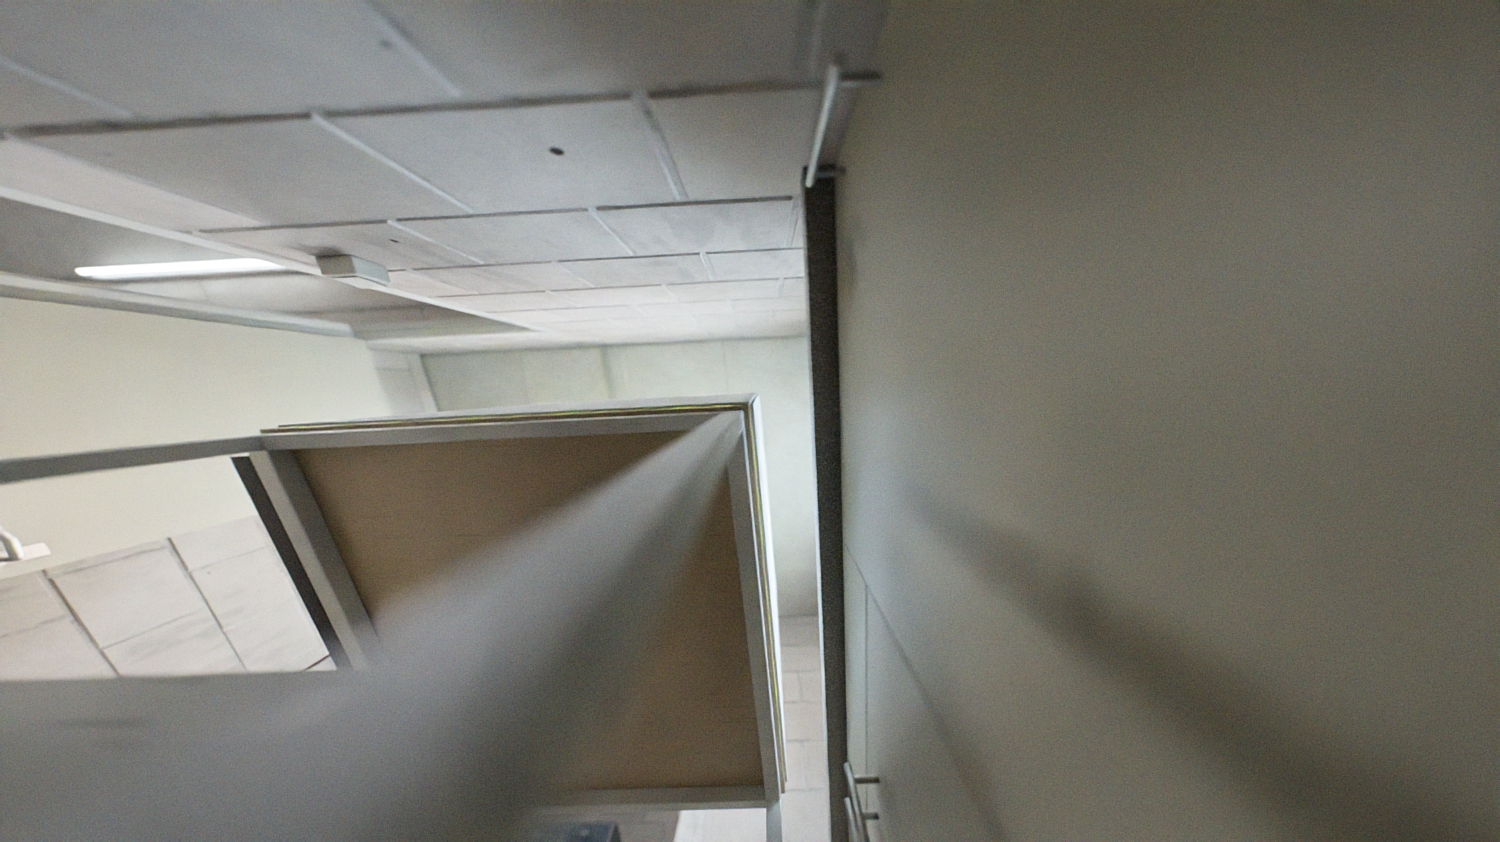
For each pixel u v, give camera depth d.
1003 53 0.154
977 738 0.219
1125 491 0.116
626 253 0.733
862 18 0.281
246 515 1.191
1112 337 0.116
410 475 0.576
